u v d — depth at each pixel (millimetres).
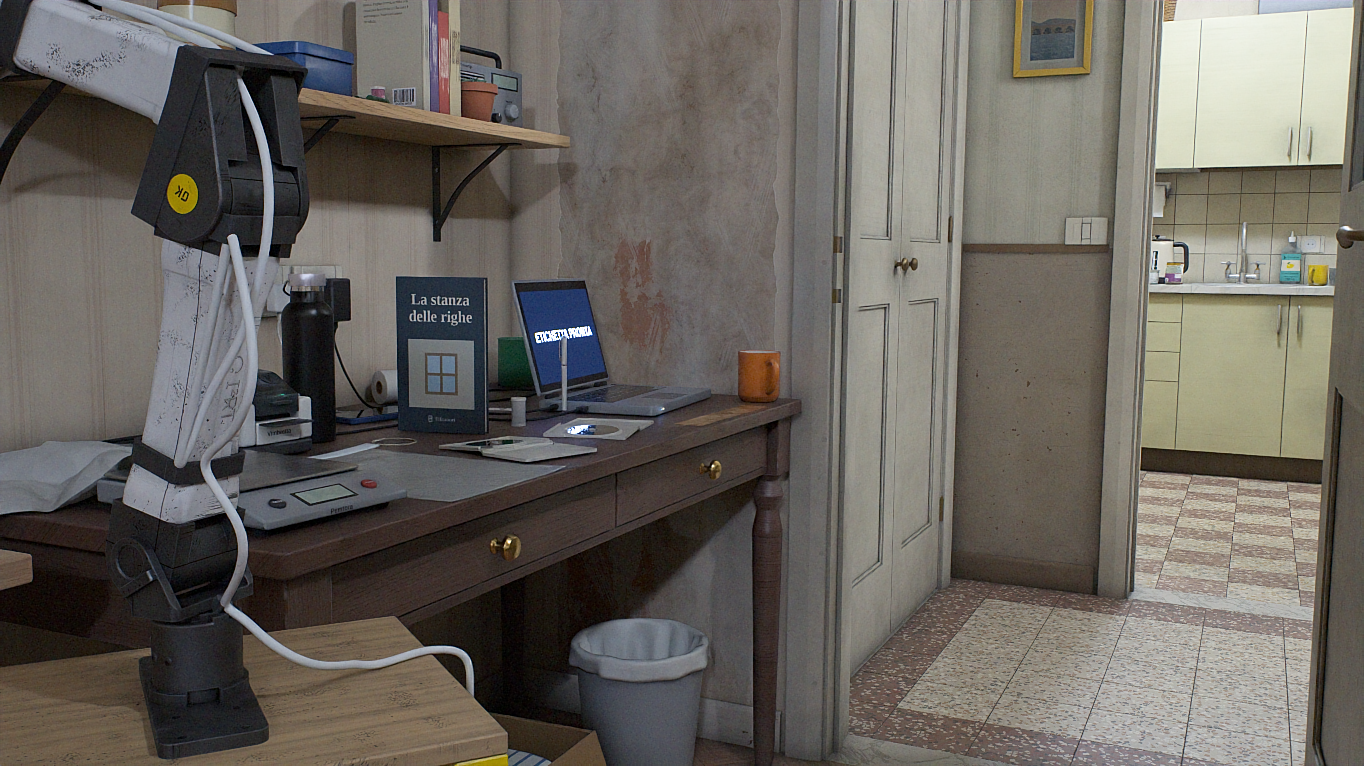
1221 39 5782
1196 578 3920
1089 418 3677
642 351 2566
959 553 3879
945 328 3669
